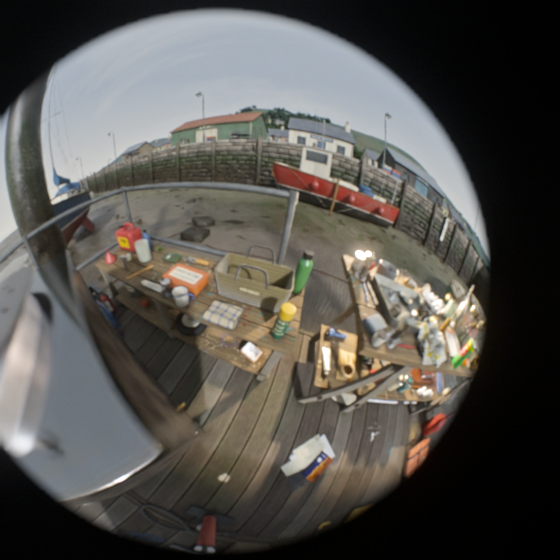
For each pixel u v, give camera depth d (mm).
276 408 832
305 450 559
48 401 101
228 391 949
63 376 139
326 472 373
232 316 794
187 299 847
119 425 113
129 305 1356
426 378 372
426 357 213
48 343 172
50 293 268
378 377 393
